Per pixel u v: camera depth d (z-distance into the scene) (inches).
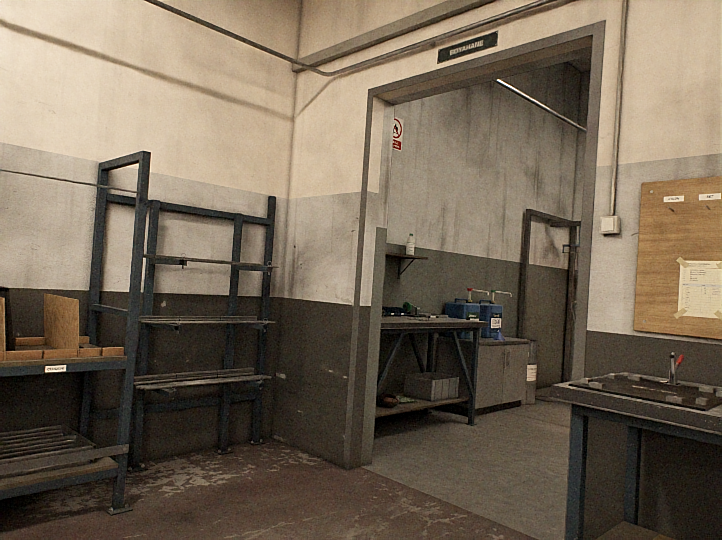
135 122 124.77
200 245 136.87
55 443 104.47
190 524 98.17
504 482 130.39
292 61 135.25
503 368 206.15
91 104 118.16
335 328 138.19
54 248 113.93
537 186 257.09
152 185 127.90
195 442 137.63
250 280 147.46
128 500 106.72
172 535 93.75
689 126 84.63
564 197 276.95
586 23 97.16
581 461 68.68
